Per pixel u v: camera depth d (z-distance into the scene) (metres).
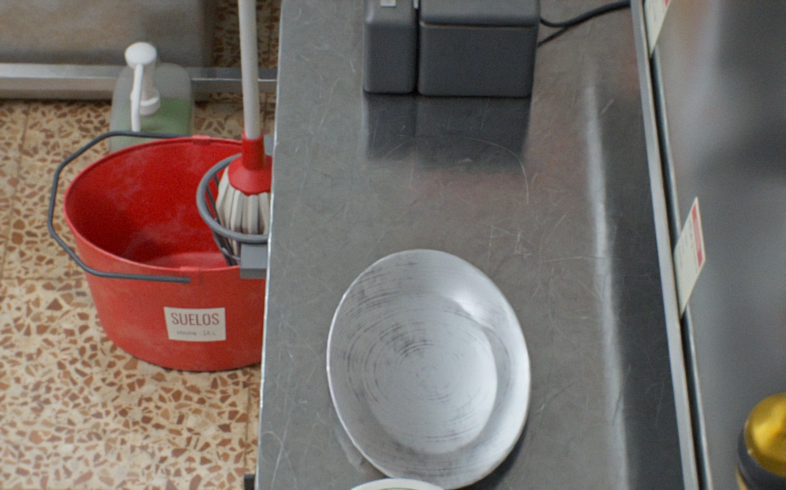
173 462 3.028
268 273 2.125
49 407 3.090
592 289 2.120
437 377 2.033
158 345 3.088
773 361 1.814
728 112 2.017
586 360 2.058
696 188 1.950
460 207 2.191
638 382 2.041
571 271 2.135
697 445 1.769
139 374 3.134
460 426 1.994
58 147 3.445
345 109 2.285
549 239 2.164
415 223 2.175
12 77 3.391
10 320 3.198
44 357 3.152
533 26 2.225
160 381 3.126
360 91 2.304
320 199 2.195
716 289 1.868
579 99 2.302
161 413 3.087
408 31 2.225
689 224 1.855
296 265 2.133
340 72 2.323
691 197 1.942
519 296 2.112
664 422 2.010
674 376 1.835
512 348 2.046
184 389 3.117
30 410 3.085
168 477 3.011
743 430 1.752
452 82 2.281
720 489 1.723
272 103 3.523
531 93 2.307
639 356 2.063
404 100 2.296
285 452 1.977
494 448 1.965
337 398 1.998
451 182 2.215
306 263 2.135
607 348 2.069
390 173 2.222
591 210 2.192
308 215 2.179
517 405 1.998
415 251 2.124
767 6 2.120
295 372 2.041
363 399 2.009
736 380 1.799
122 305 3.037
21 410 3.085
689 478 1.744
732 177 1.960
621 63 2.342
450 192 2.205
